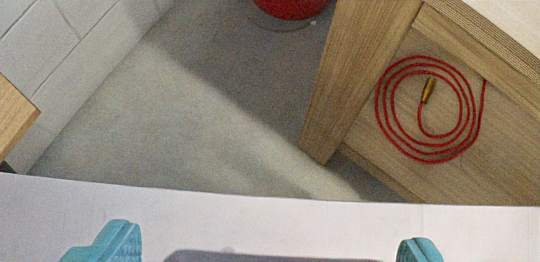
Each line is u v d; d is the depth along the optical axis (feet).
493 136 3.540
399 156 3.482
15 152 3.509
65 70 3.486
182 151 3.935
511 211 1.366
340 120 2.812
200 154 3.931
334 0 4.374
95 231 1.330
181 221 1.346
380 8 1.632
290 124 4.018
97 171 3.870
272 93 4.094
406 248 0.489
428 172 3.450
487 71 1.505
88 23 3.372
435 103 3.608
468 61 1.537
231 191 3.848
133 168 3.885
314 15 4.292
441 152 3.469
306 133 3.476
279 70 4.156
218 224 1.346
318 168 3.915
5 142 1.777
